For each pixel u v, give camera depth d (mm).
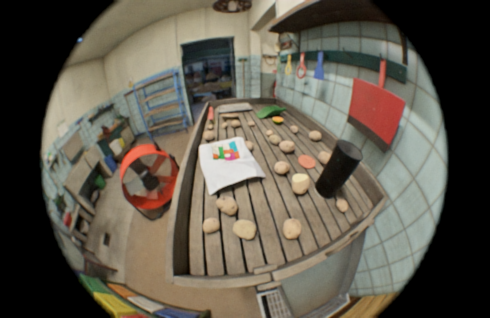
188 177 402
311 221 299
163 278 529
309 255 189
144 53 1201
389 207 192
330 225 275
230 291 548
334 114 513
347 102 396
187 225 302
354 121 344
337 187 298
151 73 1615
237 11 387
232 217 330
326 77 473
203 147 507
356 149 260
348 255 197
